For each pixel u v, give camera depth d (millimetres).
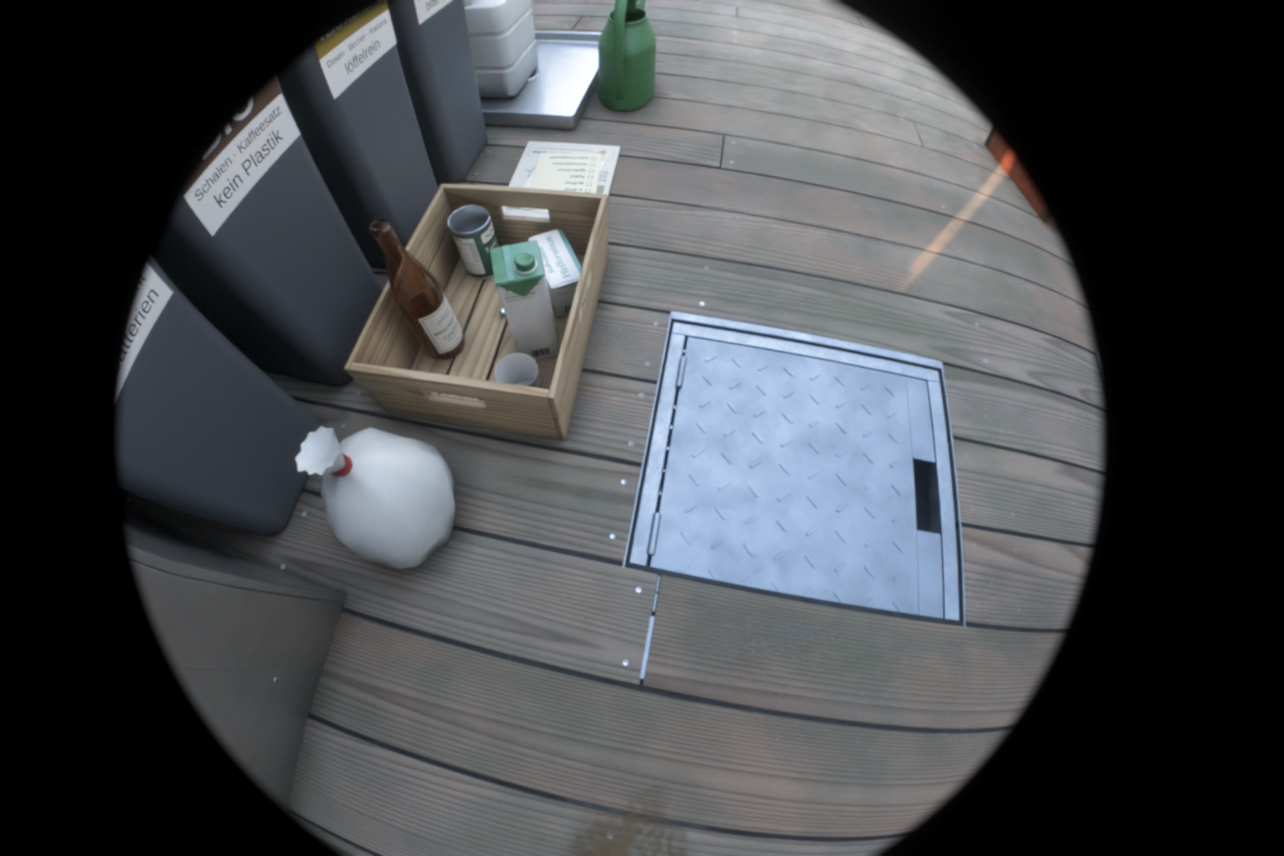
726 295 787
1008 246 858
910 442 669
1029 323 766
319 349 628
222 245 421
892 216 882
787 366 729
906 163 970
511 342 738
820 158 966
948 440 673
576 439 674
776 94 1092
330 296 620
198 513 468
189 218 367
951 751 481
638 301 783
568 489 642
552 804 479
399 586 587
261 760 416
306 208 528
